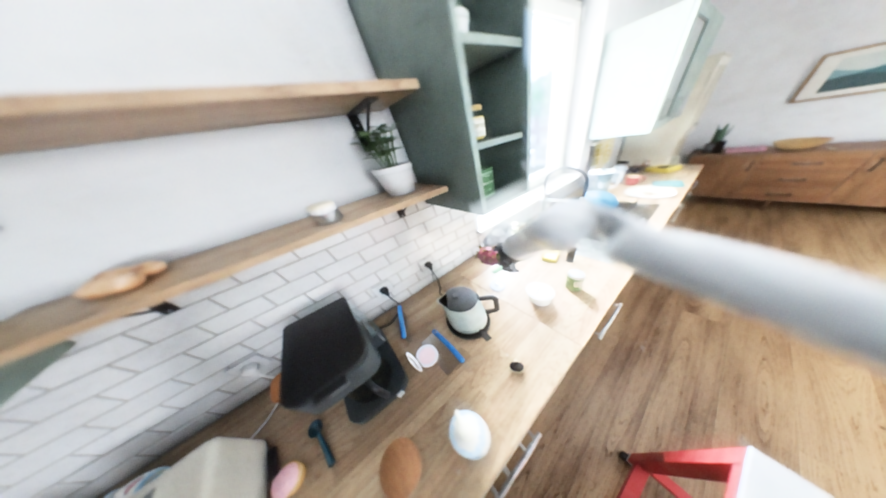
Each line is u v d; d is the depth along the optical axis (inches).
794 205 81.08
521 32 16.41
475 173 18.79
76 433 17.10
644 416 36.35
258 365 24.03
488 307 31.21
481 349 25.50
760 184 78.12
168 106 9.67
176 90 9.45
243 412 24.25
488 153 26.40
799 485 13.04
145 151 14.00
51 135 10.08
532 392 20.50
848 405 32.97
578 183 67.43
